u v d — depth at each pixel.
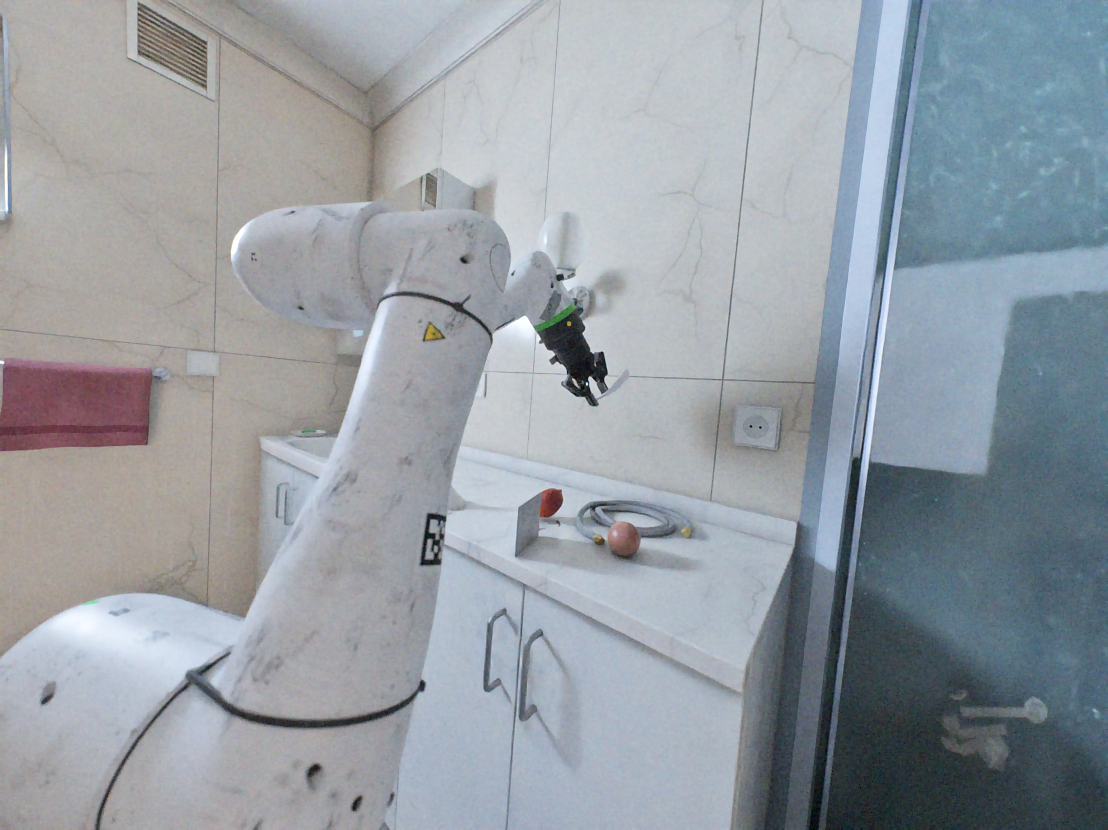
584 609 0.529
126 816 0.207
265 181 1.600
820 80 0.775
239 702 0.214
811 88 0.785
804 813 0.788
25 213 1.161
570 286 1.161
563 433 1.176
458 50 1.478
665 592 0.551
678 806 0.467
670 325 0.966
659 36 0.988
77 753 0.220
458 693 0.731
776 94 0.823
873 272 0.726
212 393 1.530
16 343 1.169
